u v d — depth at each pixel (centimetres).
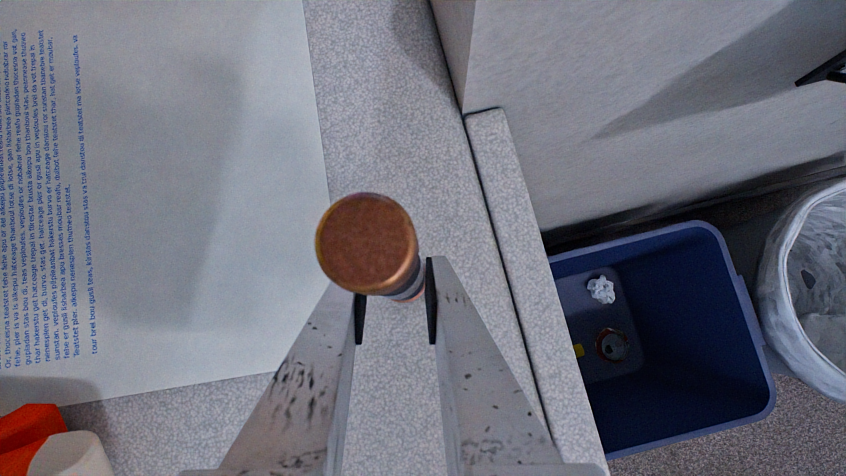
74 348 22.3
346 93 23.9
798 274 110.9
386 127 23.6
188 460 21.5
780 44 25.4
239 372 22.0
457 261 22.6
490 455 9.2
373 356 22.0
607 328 110.1
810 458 107.0
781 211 83.7
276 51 24.2
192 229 23.0
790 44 25.7
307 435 9.5
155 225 23.1
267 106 23.8
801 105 40.2
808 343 71.5
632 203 77.7
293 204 23.1
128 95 24.0
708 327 84.2
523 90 22.8
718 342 82.5
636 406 88.4
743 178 82.5
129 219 23.1
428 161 23.3
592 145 35.9
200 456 21.5
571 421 21.4
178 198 23.2
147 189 23.3
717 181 77.4
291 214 23.0
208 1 24.7
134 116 23.9
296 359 11.8
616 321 111.6
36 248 23.0
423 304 22.3
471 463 9.0
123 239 23.0
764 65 28.0
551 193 51.0
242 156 23.5
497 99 23.1
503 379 11.3
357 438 21.5
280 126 23.6
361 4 24.5
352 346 14.5
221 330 22.3
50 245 23.0
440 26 23.6
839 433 107.7
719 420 73.6
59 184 23.4
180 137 23.7
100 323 22.4
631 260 103.7
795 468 106.8
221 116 23.8
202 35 24.4
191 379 22.0
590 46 20.1
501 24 16.8
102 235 23.0
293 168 23.3
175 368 22.1
